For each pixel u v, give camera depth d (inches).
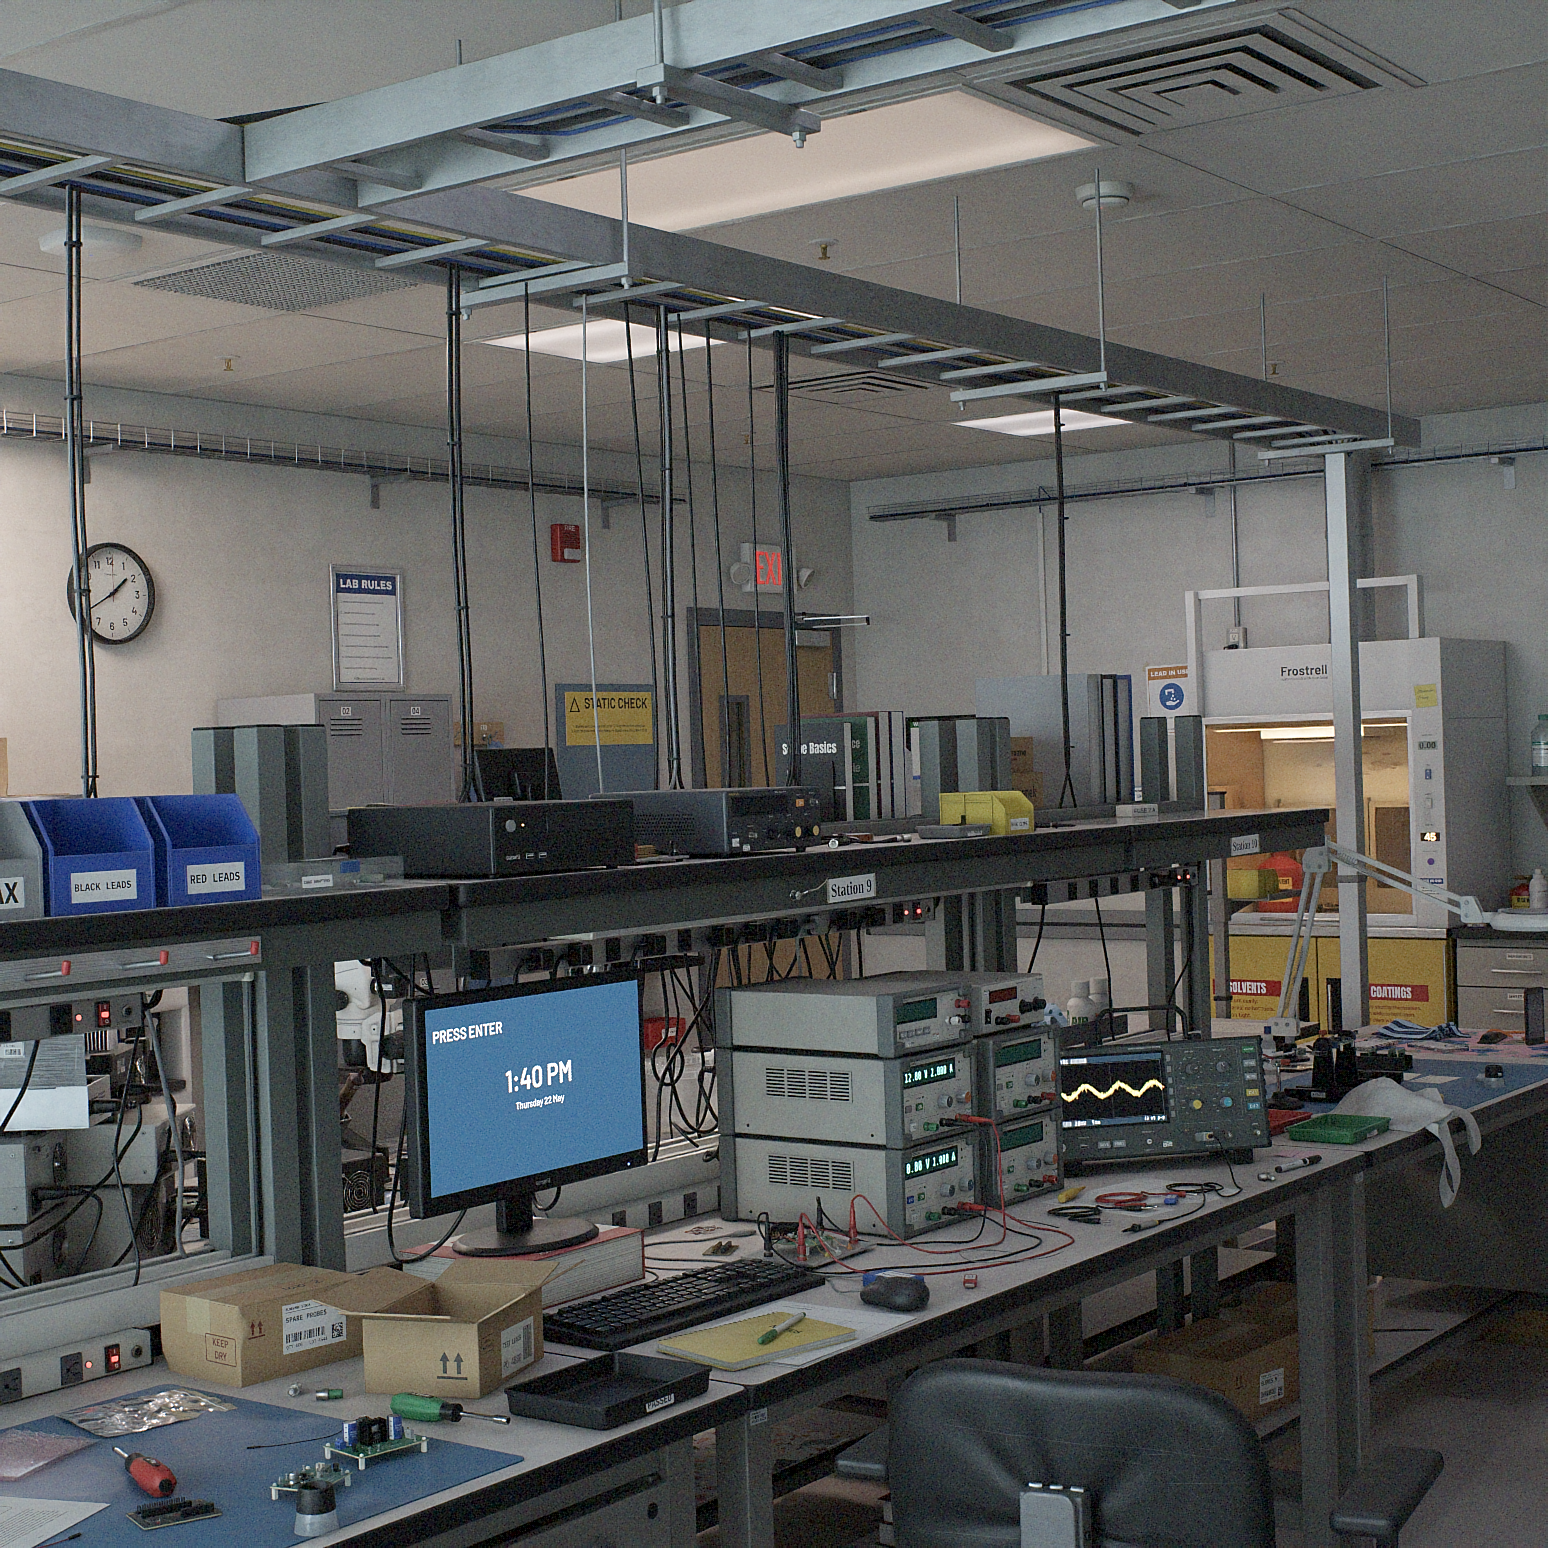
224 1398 111.31
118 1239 139.62
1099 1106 163.12
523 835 125.75
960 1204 148.29
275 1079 127.17
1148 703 375.74
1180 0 97.80
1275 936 336.07
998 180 196.81
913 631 401.93
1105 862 176.53
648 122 116.32
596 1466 102.01
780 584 388.95
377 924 117.54
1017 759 208.20
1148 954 216.95
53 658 277.66
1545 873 338.58
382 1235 133.21
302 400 300.84
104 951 104.22
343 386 291.04
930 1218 145.50
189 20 147.92
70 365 120.47
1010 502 383.37
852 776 182.27
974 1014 153.08
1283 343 280.72
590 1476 105.46
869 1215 144.85
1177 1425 91.67
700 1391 109.54
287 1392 111.40
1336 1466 168.28
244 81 161.47
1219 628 368.10
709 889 138.69
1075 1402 93.04
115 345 258.15
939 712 399.25
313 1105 129.33
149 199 128.57
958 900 189.46
